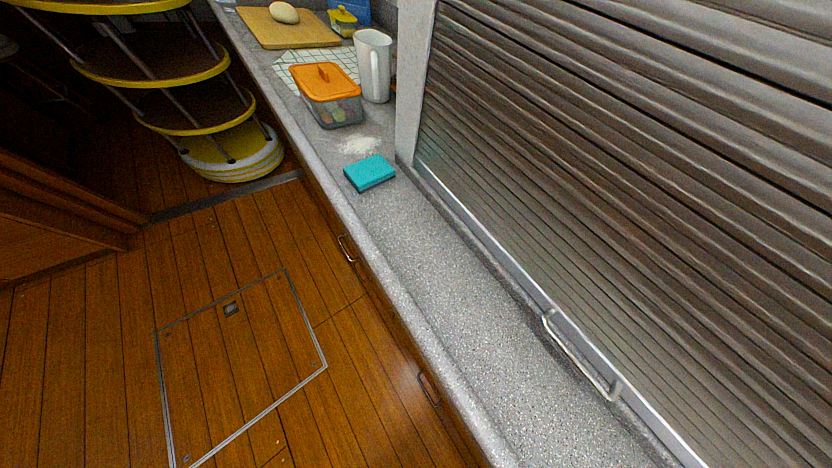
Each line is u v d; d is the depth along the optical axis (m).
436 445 0.865
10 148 1.021
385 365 0.983
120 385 0.807
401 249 0.339
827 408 0.124
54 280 0.947
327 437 0.825
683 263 0.147
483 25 0.181
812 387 0.125
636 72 0.124
